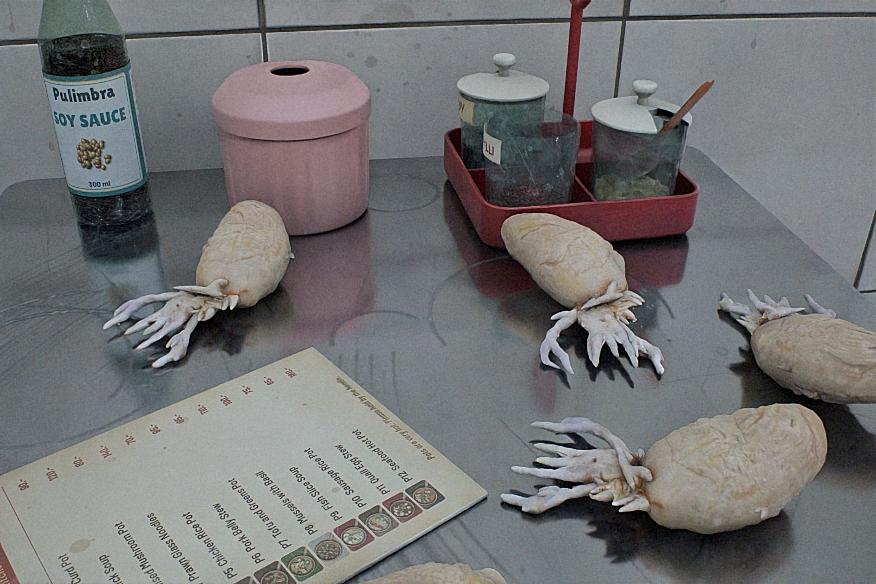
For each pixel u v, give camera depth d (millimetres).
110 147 590
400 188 684
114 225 624
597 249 519
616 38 733
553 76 741
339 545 360
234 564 351
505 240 546
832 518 379
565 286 510
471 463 410
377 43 701
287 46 690
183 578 344
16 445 416
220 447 413
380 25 696
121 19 657
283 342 496
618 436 427
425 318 519
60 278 557
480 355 487
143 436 419
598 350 475
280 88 571
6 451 412
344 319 517
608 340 480
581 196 612
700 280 562
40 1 640
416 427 432
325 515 375
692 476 356
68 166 598
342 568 350
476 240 608
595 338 482
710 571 353
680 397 455
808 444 361
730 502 349
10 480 391
